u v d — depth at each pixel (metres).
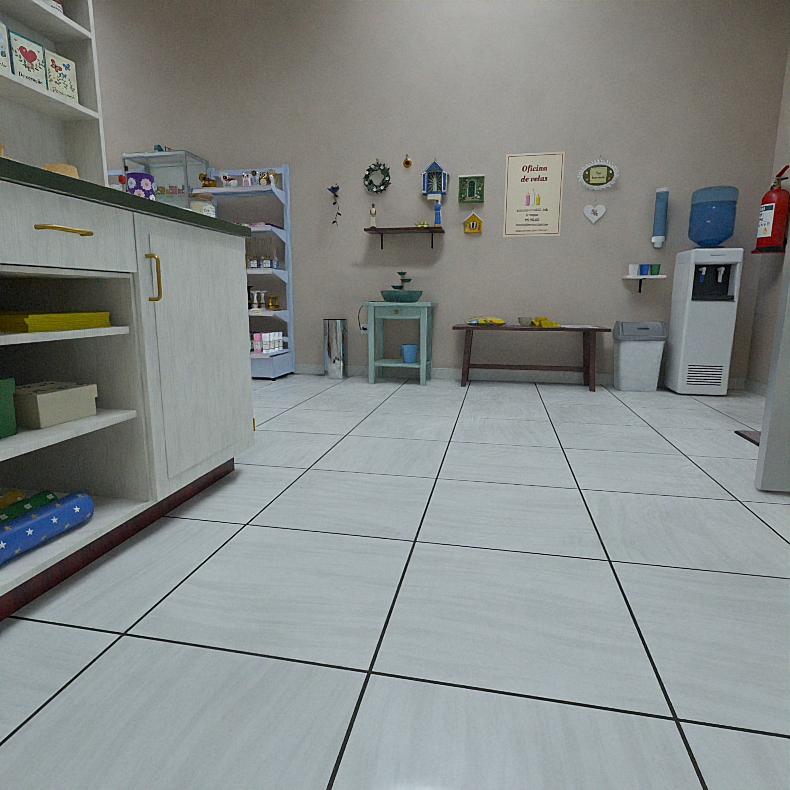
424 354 3.762
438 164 3.815
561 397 3.391
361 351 4.264
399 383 3.926
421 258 4.032
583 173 3.683
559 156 3.703
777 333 1.655
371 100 3.903
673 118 3.521
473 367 3.886
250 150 4.161
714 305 3.330
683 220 3.616
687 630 1.011
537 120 3.695
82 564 1.230
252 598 1.113
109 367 1.324
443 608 1.080
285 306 4.331
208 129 4.202
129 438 1.349
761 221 3.242
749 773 0.706
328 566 1.247
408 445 2.274
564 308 3.879
